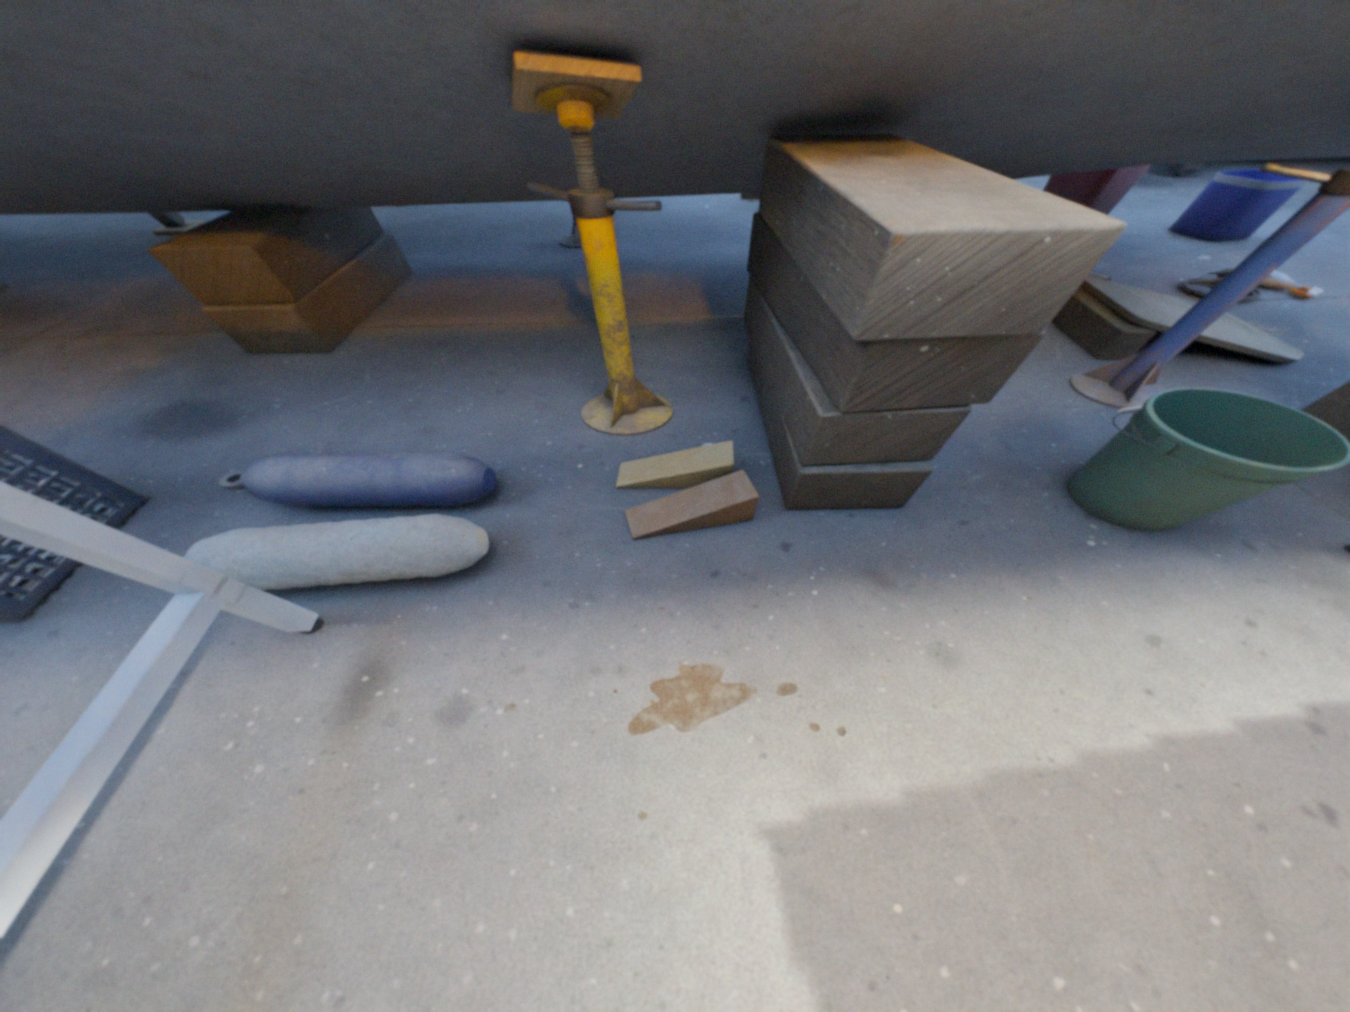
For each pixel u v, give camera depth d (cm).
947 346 59.5
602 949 48.5
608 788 58.9
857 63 61.5
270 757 61.6
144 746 62.7
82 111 71.3
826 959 47.9
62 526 43.9
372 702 66.6
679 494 89.4
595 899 51.3
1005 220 46.4
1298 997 45.9
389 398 122.3
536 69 54.2
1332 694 66.7
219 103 68.9
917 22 52.4
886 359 60.5
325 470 84.3
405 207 257.7
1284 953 48.1
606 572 82.5
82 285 179.2
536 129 81.5
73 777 42.8
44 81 62.1
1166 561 83.5
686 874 52.8
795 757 61.3
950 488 97.2
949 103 76.2
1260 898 51.1
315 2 46.5
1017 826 55.8
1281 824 55.8
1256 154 120.4
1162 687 67.5
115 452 107.1
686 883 52.3
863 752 61.7
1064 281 50.8
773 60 60.0
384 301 166.9
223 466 103.4
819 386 75.2
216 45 53.8
